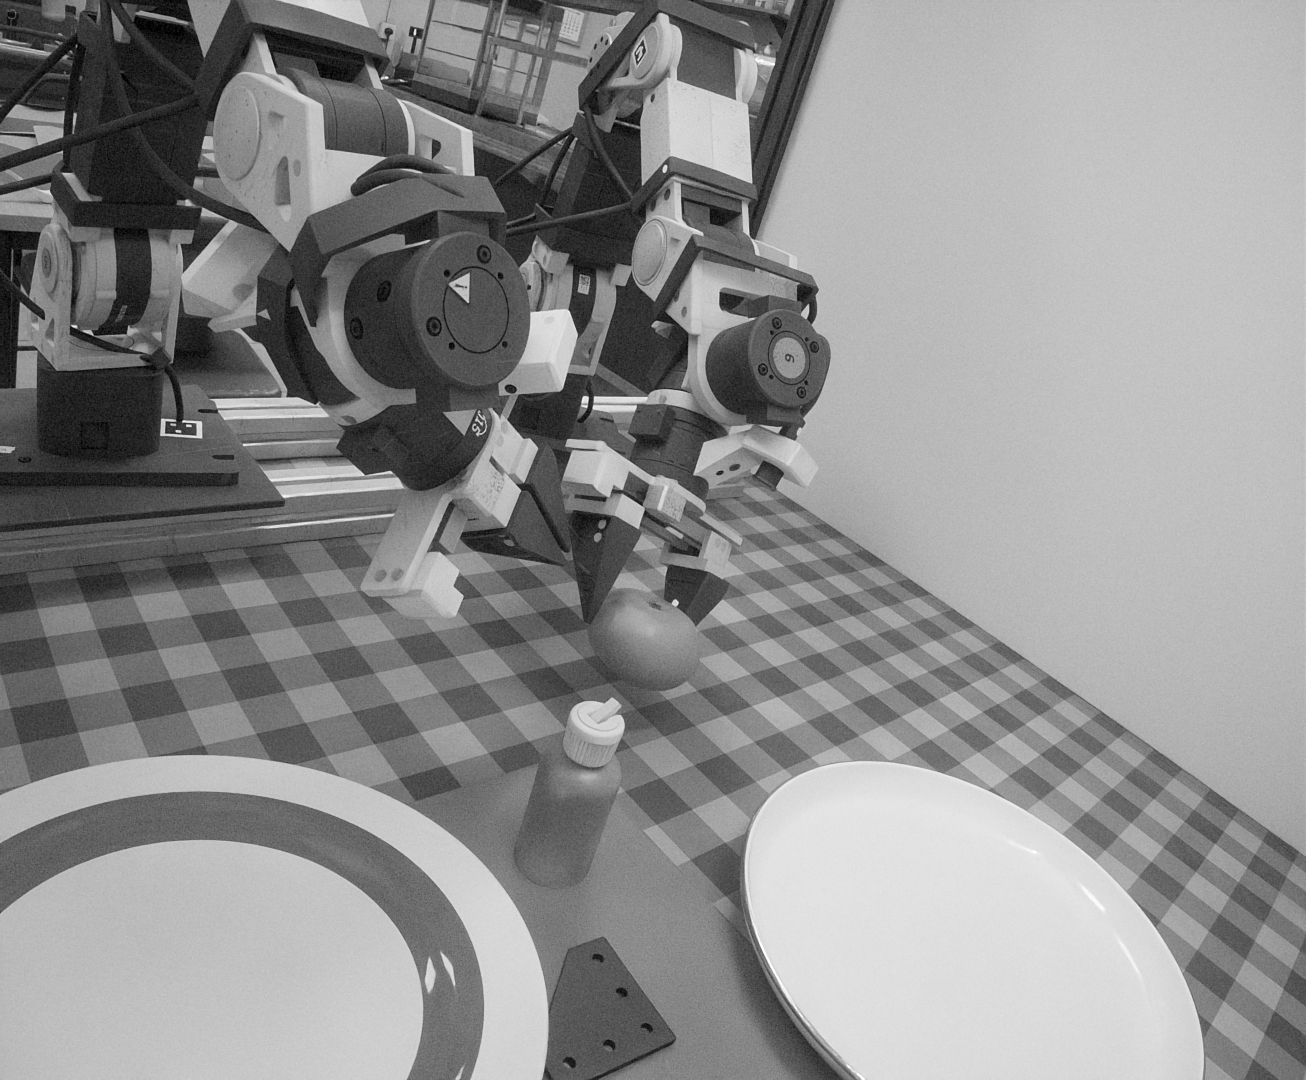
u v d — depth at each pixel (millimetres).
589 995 378
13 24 3185
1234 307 655
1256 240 636
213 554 595
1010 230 784
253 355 1685
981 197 800
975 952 463
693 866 477
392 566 396
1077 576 780
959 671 765
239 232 366
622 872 454
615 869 454
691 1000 395
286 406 745
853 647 747
